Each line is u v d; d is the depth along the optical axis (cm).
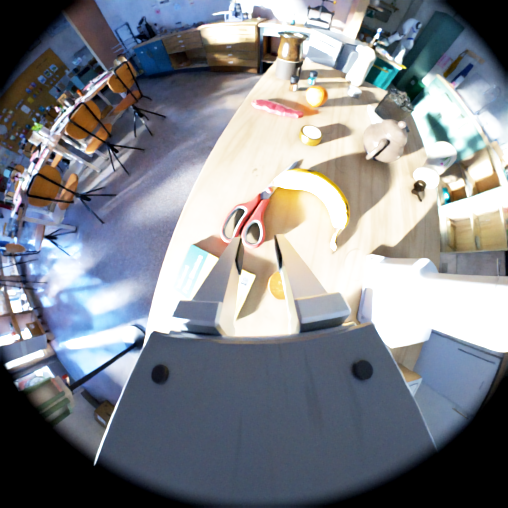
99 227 110.0
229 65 154.6
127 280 98.9
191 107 144.2
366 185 23.6
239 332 18.4
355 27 58.8
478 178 65.3
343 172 24.2
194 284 19.5
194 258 20.3
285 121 27.1
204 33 103.5
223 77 161.8
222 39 113.1
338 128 26.9
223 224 20.7
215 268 8.0
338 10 62.7
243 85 153.9
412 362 14.9
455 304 6.1
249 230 21.9
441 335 58.7
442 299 7.7
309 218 22.2
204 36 108.0
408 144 27.1
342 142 25.9
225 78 160.7
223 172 24.1
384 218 22.2
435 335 62.6
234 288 8.0
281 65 27.7
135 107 104.9
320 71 34.3
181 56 158.8
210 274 7.5
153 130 137.2
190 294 19.1
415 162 25.7
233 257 9.0
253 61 143.2
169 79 171.3
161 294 19.5
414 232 21.5
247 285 19.5
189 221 22.2
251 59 140.8
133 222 110.9
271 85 30.8
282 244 10.1
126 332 86.0
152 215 112.1
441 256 89.0
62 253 102.2
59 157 87.9
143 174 122.3
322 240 21.4
